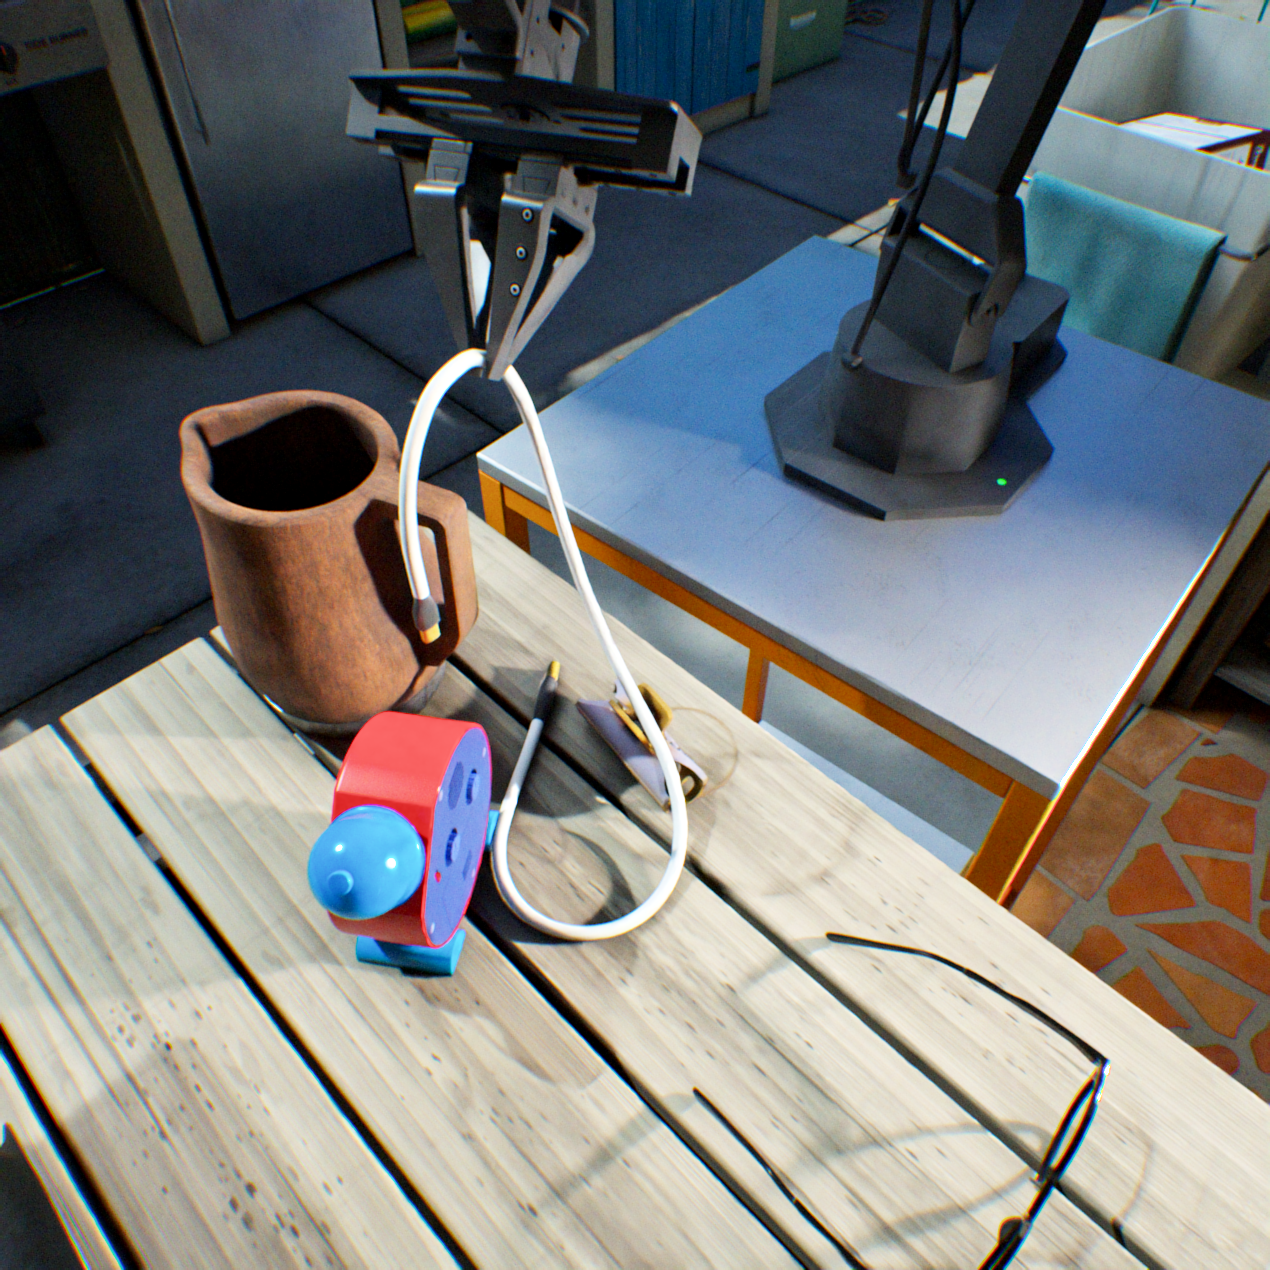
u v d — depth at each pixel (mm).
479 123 452
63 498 2112
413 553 438
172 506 2095
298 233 2501
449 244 418
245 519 477
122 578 1949
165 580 1946
